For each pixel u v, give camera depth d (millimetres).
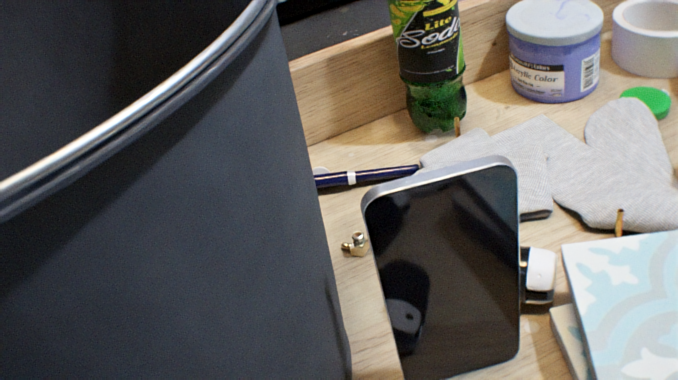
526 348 381
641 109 526
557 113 573
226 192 211
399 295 320
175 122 183
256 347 252
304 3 823
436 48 515
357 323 428
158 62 399
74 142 153
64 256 169
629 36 579
